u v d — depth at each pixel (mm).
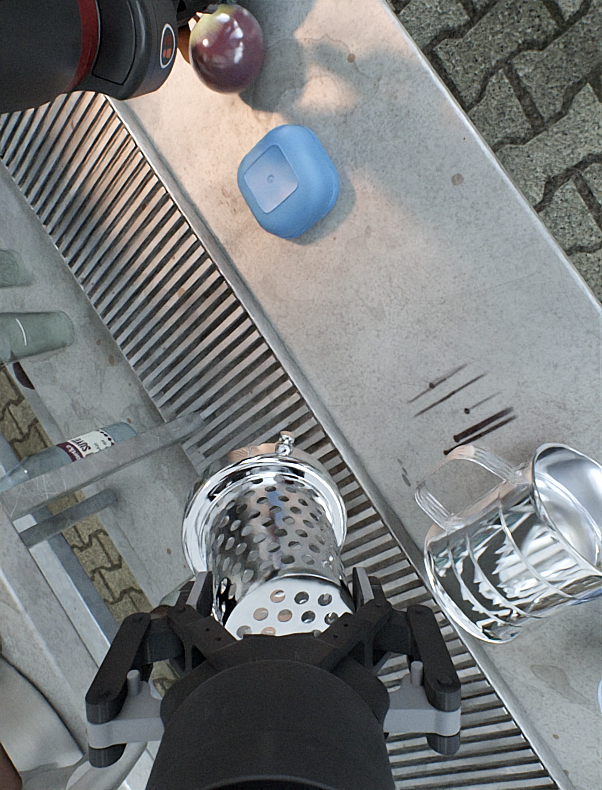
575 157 1070
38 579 411
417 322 517
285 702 142
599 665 513
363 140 499
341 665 197
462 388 511
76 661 400
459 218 475
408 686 194
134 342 673
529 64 1070
